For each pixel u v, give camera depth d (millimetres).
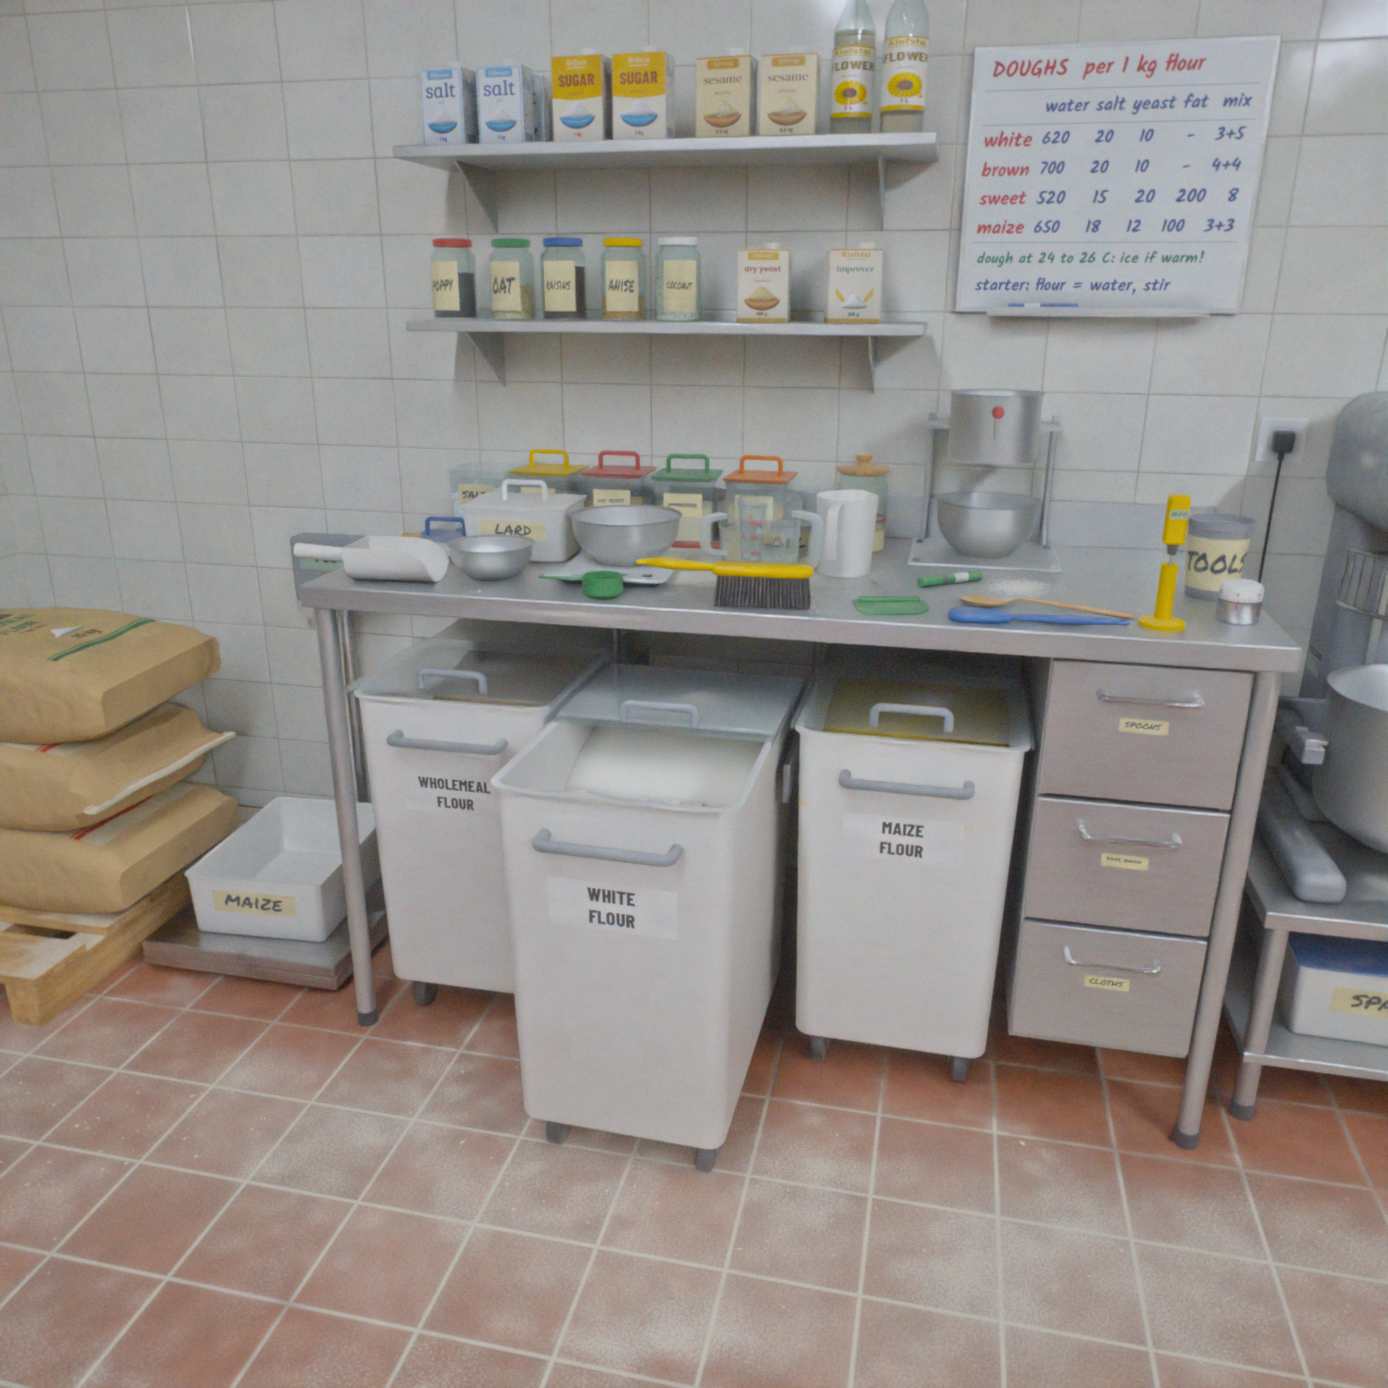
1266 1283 1675
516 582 1990
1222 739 1716
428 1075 2117
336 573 2050
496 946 2170
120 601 2893
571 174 2317
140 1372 1528
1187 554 1903
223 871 2536
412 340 2503
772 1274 1687
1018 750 1802
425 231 2420
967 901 1916
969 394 2056
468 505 2125
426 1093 2069
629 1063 1777
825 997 2045
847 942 1996
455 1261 1707
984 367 2259
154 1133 1967
